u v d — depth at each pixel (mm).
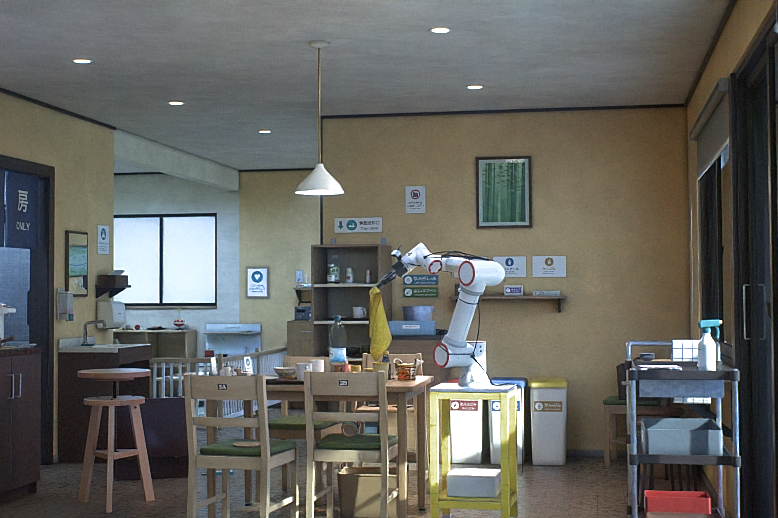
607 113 8397
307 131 9586
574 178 8422
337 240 8715
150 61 6684
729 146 5608
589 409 8346
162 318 12615
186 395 5463
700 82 7196
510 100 8103
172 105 8237
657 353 8276
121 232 12807
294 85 7476
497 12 5565
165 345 12574
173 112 8552
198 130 9493
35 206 8111
